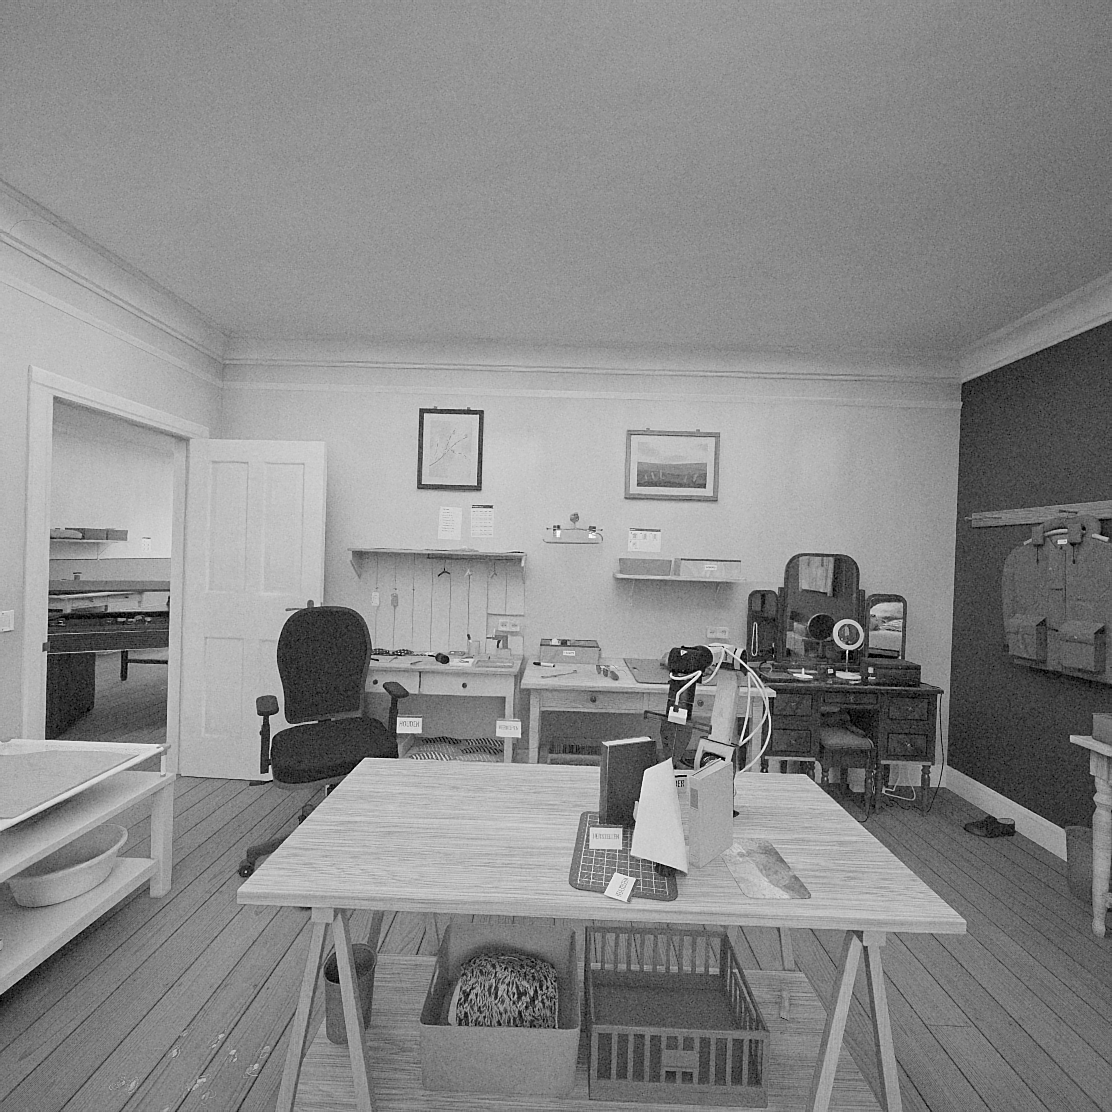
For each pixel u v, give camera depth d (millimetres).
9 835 1557
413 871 1024
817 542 3182
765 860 1096
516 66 1335
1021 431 2733
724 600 3193
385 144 1608
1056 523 2459
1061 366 2522
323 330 3023
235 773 2957
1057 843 2450
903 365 3115
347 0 1186
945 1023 1535
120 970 1629
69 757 1837
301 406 3225
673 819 1015
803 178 1695
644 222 1947
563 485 3203
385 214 1948
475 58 1317
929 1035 1494
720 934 1390
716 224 1945
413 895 954
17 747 1931
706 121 1485
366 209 1923
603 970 1397
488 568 3214
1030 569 2548
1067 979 1713
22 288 2027
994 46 1242
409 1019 1282
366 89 1416
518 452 3206
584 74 1351
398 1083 1128
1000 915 2018
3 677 2009
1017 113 1424
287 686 2416
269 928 1829
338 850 1087
